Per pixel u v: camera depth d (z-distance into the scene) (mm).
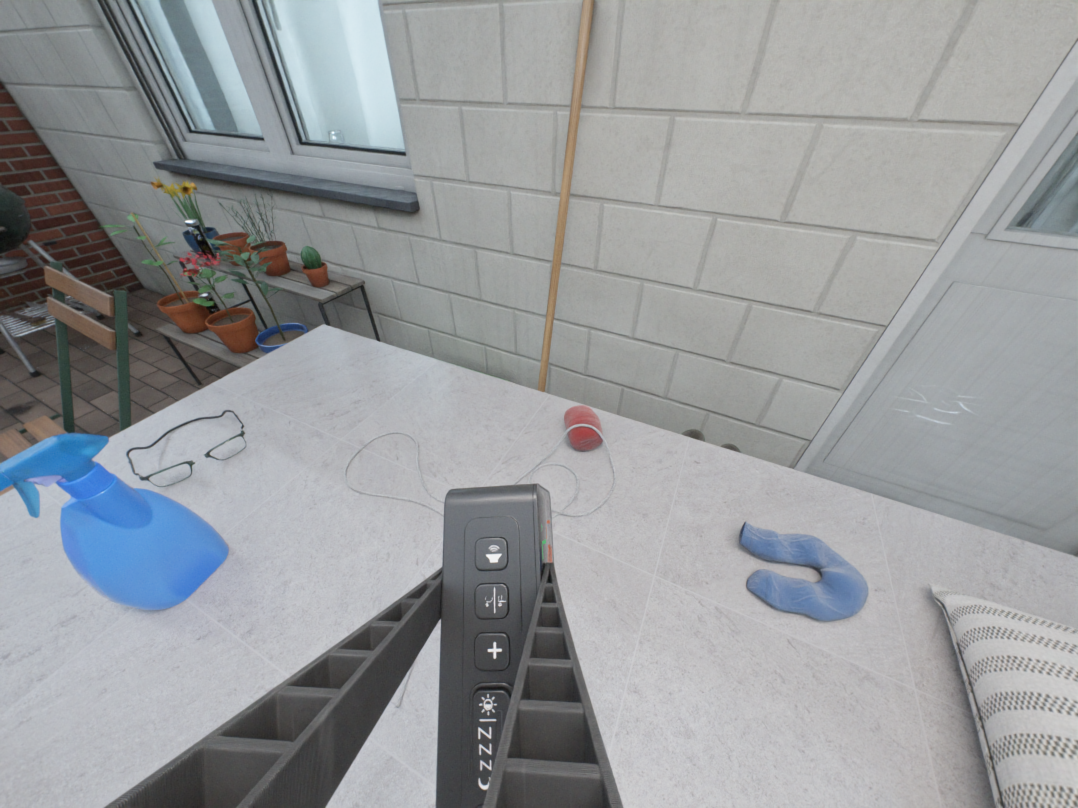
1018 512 1257
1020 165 850
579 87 885
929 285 849
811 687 430
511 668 150
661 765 379
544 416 769
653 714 410
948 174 742
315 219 1621
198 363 2156
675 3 777
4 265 2034
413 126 1183
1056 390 1039
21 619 474
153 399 1913
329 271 1646
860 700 421
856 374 1019
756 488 639
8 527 569
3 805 354
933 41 663
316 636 463
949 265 995
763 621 482
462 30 975
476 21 950
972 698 394
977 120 690
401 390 828
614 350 1320
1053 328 972
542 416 769
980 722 376
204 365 2141
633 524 585
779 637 468
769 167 857
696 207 965
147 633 463
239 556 539
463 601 160
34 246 1975
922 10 650
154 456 677
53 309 1072
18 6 1701
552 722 92
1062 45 610
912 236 816
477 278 1410
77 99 1902
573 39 884
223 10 1346
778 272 966
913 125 727
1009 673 374
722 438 1326
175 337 1749
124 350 976
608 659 448
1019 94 654
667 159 935
